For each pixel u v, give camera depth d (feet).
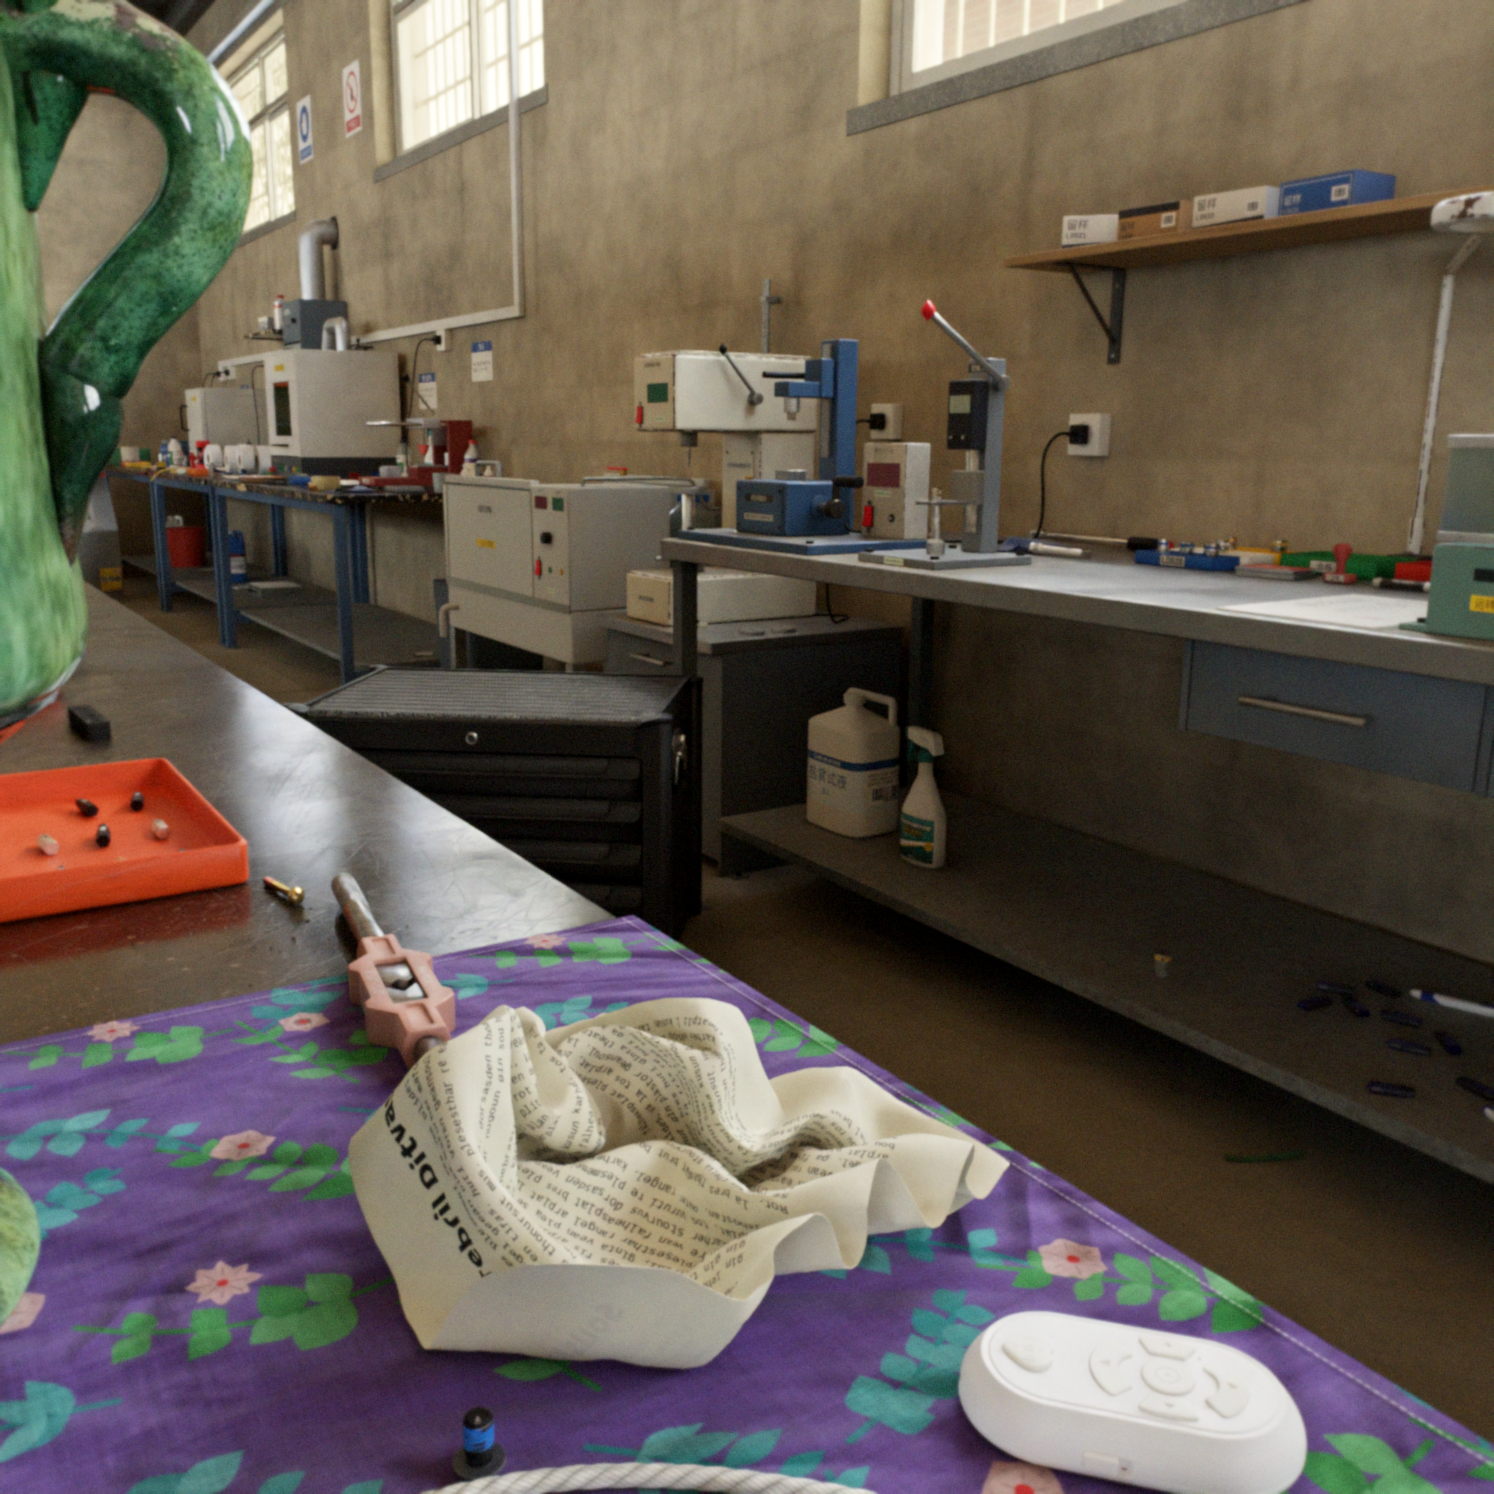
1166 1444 0.866
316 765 2.789
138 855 2.150
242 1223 1.159
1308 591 6.272
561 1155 1.180
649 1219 1.134
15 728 0.965
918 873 8.557
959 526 10.333
